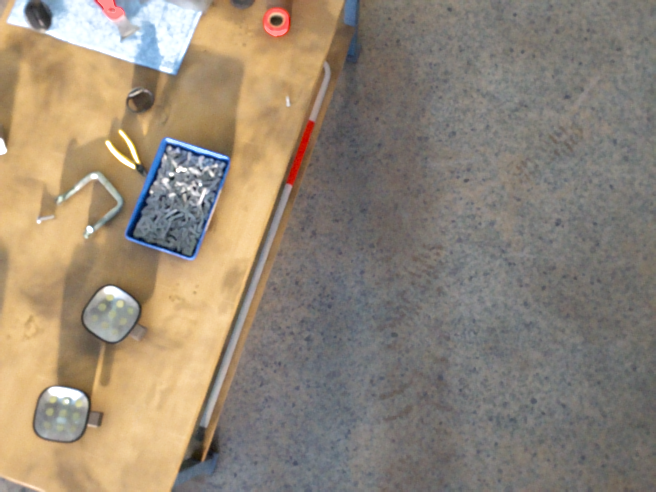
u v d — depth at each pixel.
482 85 2.657
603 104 2.637
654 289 2.496
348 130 2.625
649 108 2.632
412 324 2.478
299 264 2.525
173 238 1.629
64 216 1.658
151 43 1.740
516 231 2.542
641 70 2.663
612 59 2.673
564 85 2.654
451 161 2.597
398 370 2.447
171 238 1.628
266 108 1.708
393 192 2.576
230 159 1.683
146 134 1.697
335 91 2.657
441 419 2.412
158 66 1.727
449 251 2.530
